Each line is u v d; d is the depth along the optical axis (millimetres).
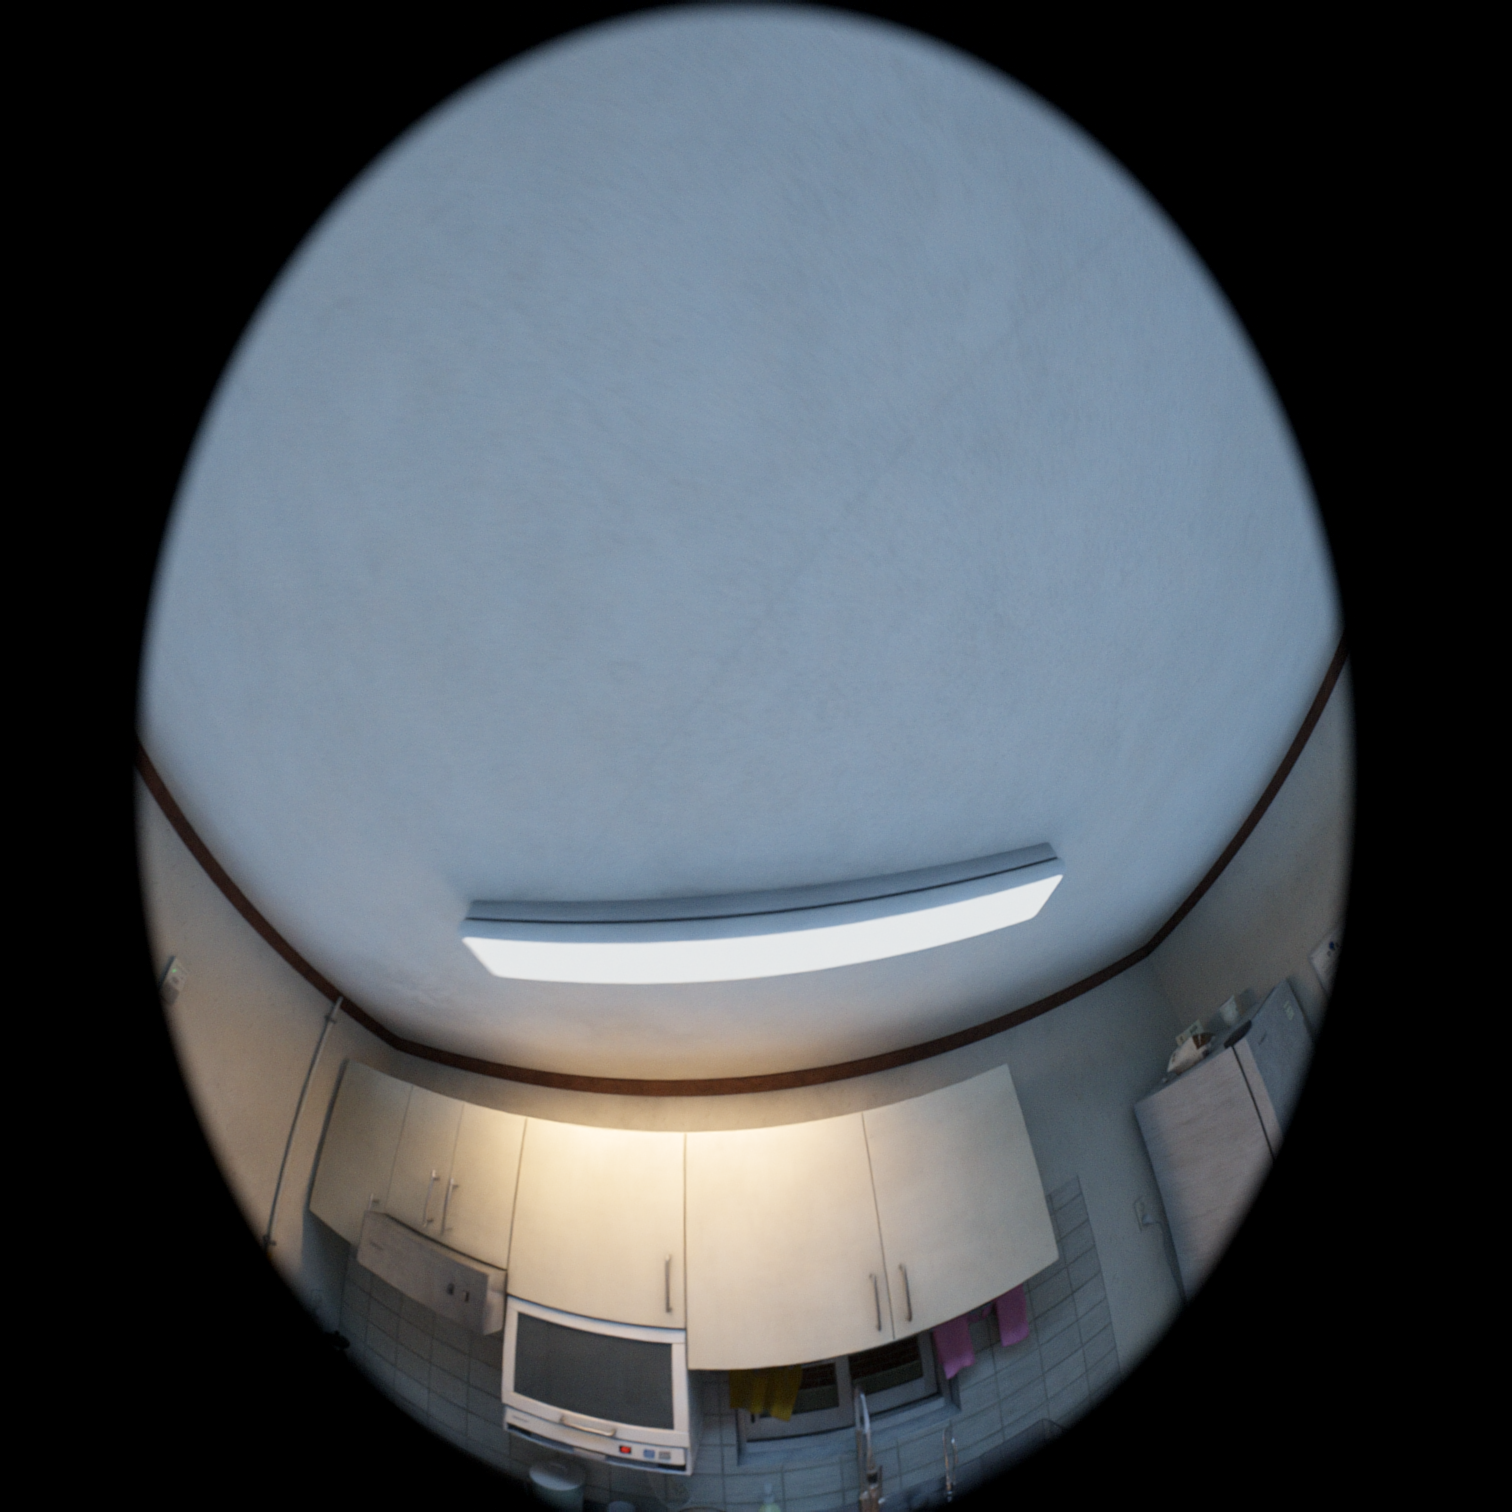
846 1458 407
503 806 443
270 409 127
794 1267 709
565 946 535
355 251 93
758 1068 1240
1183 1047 774
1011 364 204
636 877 537
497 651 327
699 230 160
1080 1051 1173
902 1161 869
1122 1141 859
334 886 547
